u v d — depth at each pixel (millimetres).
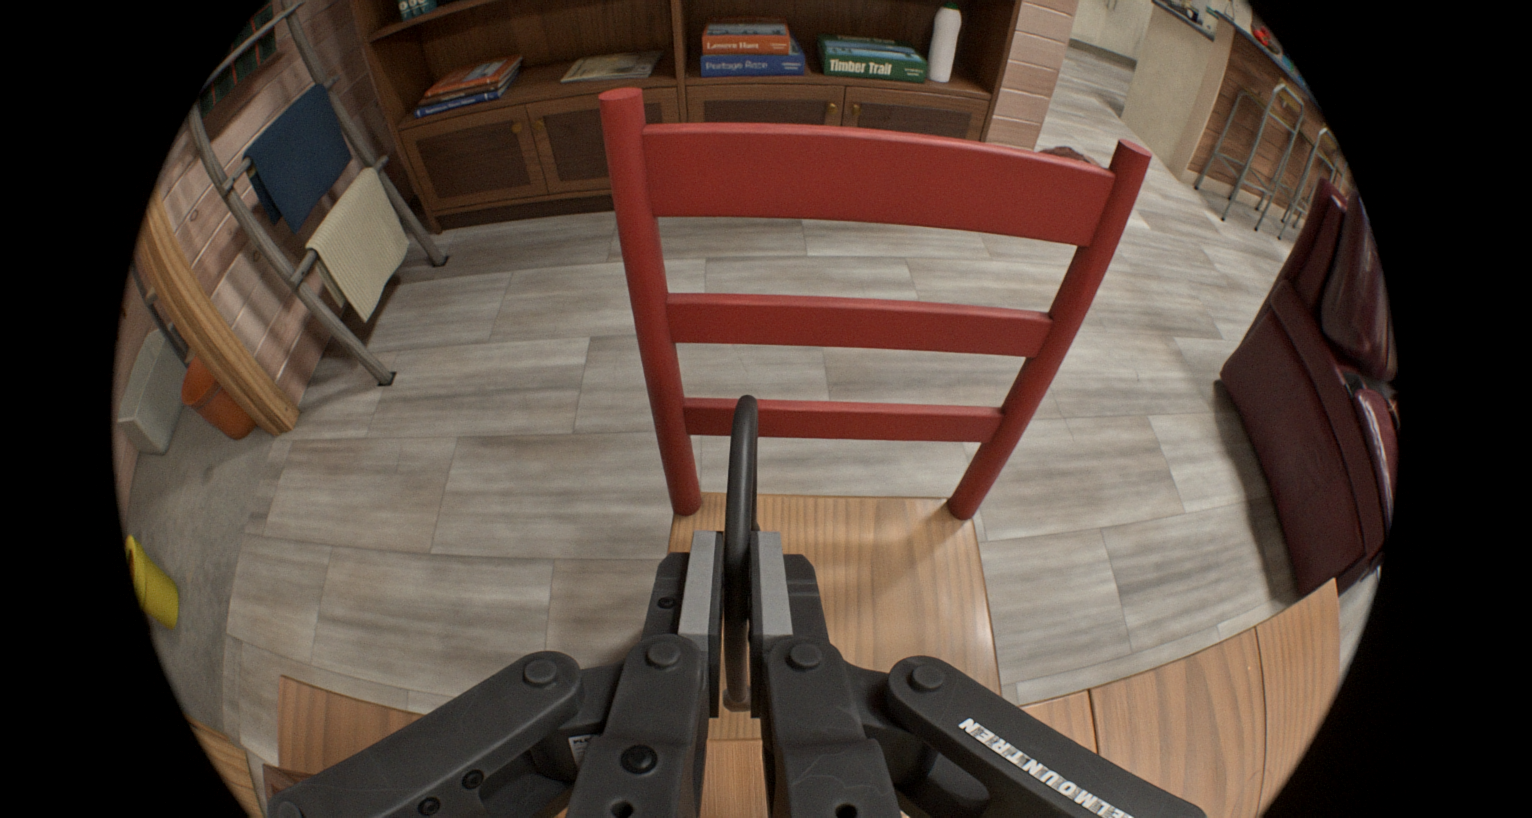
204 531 988
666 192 332
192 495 1047
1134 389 1298
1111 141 2251
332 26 1031
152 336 1136
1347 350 731
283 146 819
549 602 985
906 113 1408
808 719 67
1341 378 752
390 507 1084
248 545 989
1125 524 1073
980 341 420
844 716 67
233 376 962
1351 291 652
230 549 973
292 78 943
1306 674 214
